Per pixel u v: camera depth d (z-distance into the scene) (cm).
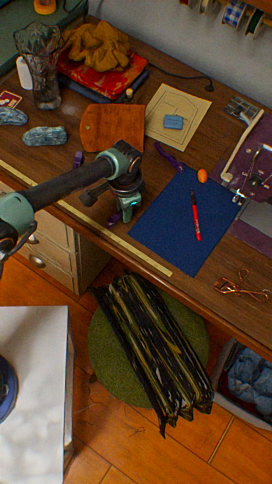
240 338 80.1
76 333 151.4
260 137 71.0
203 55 110.0
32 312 93.0
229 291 82.0
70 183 52.9
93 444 135.2
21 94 103.4
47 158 94.9
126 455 134.4
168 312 105.7
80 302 156.9
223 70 109.9
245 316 80.9
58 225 100.0
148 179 94.4
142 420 139.7
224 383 142.0
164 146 99.3
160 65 112.1
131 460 133.8
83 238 108.7
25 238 45.4
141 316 105.1
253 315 81.1
